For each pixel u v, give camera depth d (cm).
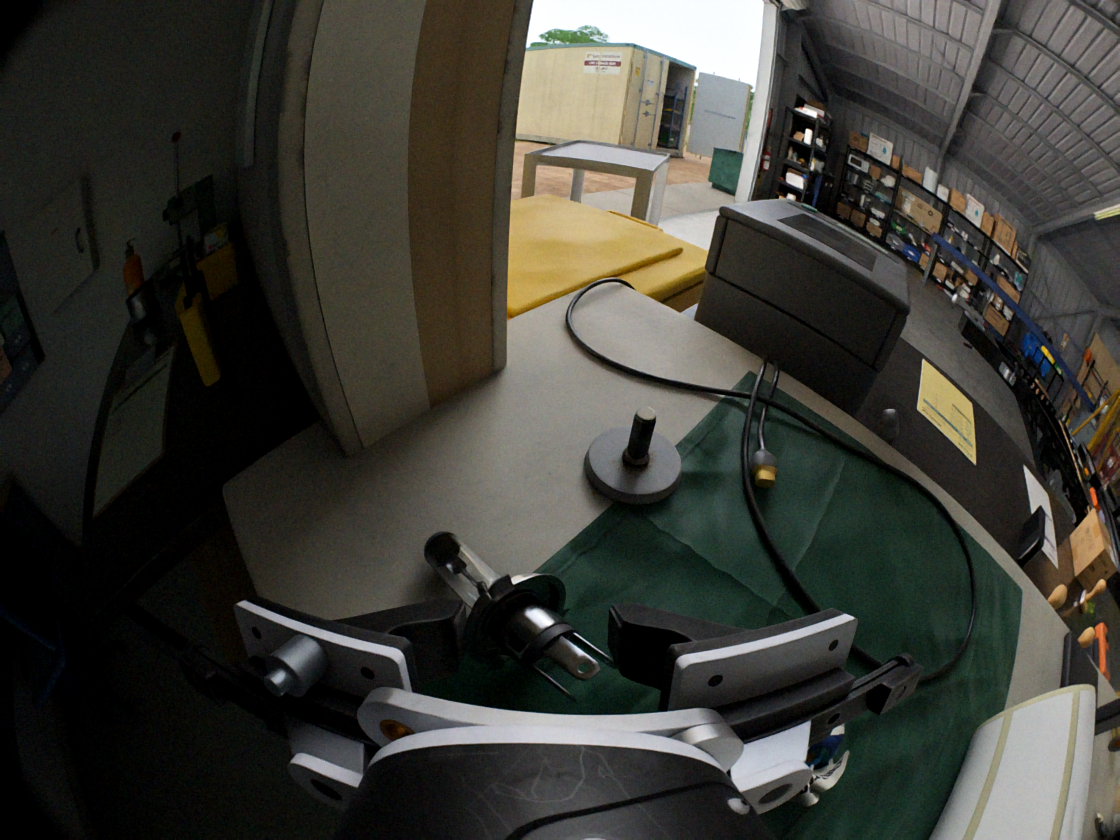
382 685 5.3
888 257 35.1
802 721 5.1
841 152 593.1
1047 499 29.2
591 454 20.6
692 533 18.3
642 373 25.9
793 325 32.5
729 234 32.4
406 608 10.7
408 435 20.9
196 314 28.3
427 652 9.7
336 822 34.3
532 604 12.3
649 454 20.5
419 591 14.9
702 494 20.0
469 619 11.4
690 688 5.9
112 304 52.3
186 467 25.5
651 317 31.7
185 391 32.9
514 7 10.1
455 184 15.6
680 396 25.3
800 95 438.6
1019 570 13.9
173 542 19.5
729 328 37.4
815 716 5.1
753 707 5.6
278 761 44.0
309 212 11.1
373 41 7.6
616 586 16.2
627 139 632.2
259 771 35.9
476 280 20.1
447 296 19.2
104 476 17.9
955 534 17.9
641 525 18.5
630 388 25.4
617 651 11.2
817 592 15.9
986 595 13.3
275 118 7.7
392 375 19.1
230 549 53.1
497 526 17.8
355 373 17.2
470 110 13.4
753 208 33.2
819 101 516.6
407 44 8.8
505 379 24.9
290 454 18.7
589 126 642.8
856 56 292.0
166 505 21.4
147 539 17.5
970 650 10.6
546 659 11.2
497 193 17.7
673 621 10.8
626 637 11.0
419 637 9.6
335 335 15.3
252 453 29.2
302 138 8.8
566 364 26.4
